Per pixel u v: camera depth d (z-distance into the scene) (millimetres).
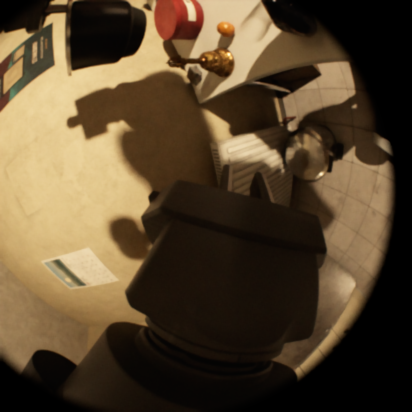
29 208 406
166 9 115
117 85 354
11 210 375
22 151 328
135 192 500
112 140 420
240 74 193
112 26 72
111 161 443
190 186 67
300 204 660
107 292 672
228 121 483
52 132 350
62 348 360
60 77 277
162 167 491
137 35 107
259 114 499
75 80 304
